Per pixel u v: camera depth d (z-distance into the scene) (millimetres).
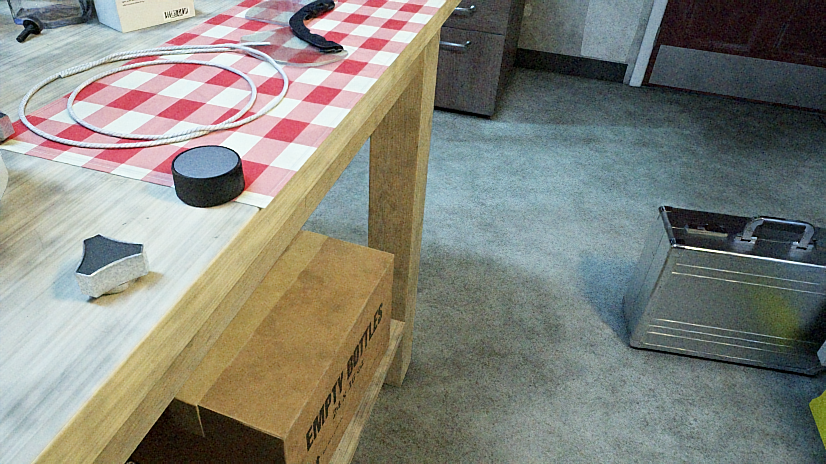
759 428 1328
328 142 473
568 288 1676
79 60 552
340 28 661
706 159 2337
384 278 1009
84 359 272
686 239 1310
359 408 1055
